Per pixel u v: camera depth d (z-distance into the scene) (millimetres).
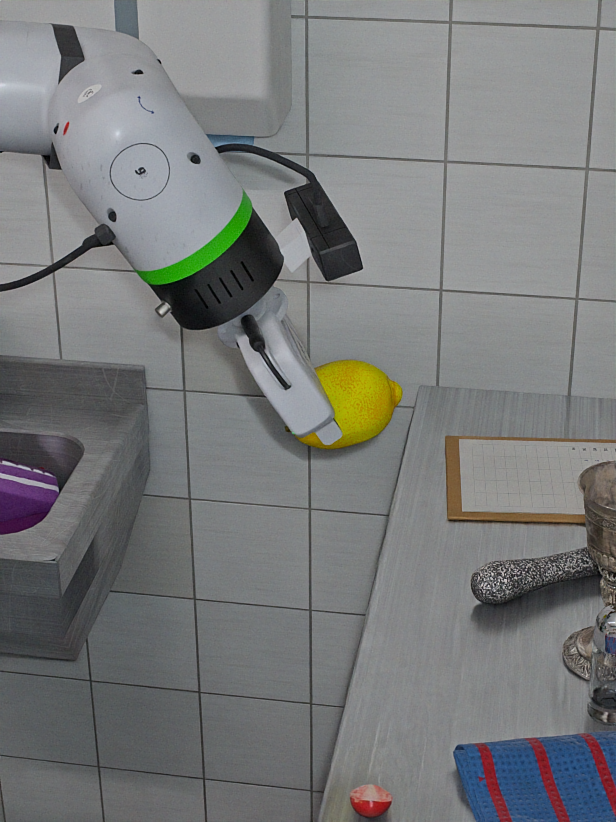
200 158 1126
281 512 1939
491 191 1698
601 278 1723
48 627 1624
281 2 1570
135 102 1091
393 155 1697
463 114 1663
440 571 1474
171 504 1961
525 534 1530
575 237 1706
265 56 1536
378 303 1783
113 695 2124
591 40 1603
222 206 1141
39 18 1554
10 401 1889
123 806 2218
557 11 1595
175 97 1129
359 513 1922
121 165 1094
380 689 1317
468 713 1288
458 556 1497
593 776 1203
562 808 1179
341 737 1262
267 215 1756
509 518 1550
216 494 1942
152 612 2046
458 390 1804
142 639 2070
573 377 1785
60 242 1815
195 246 1138
